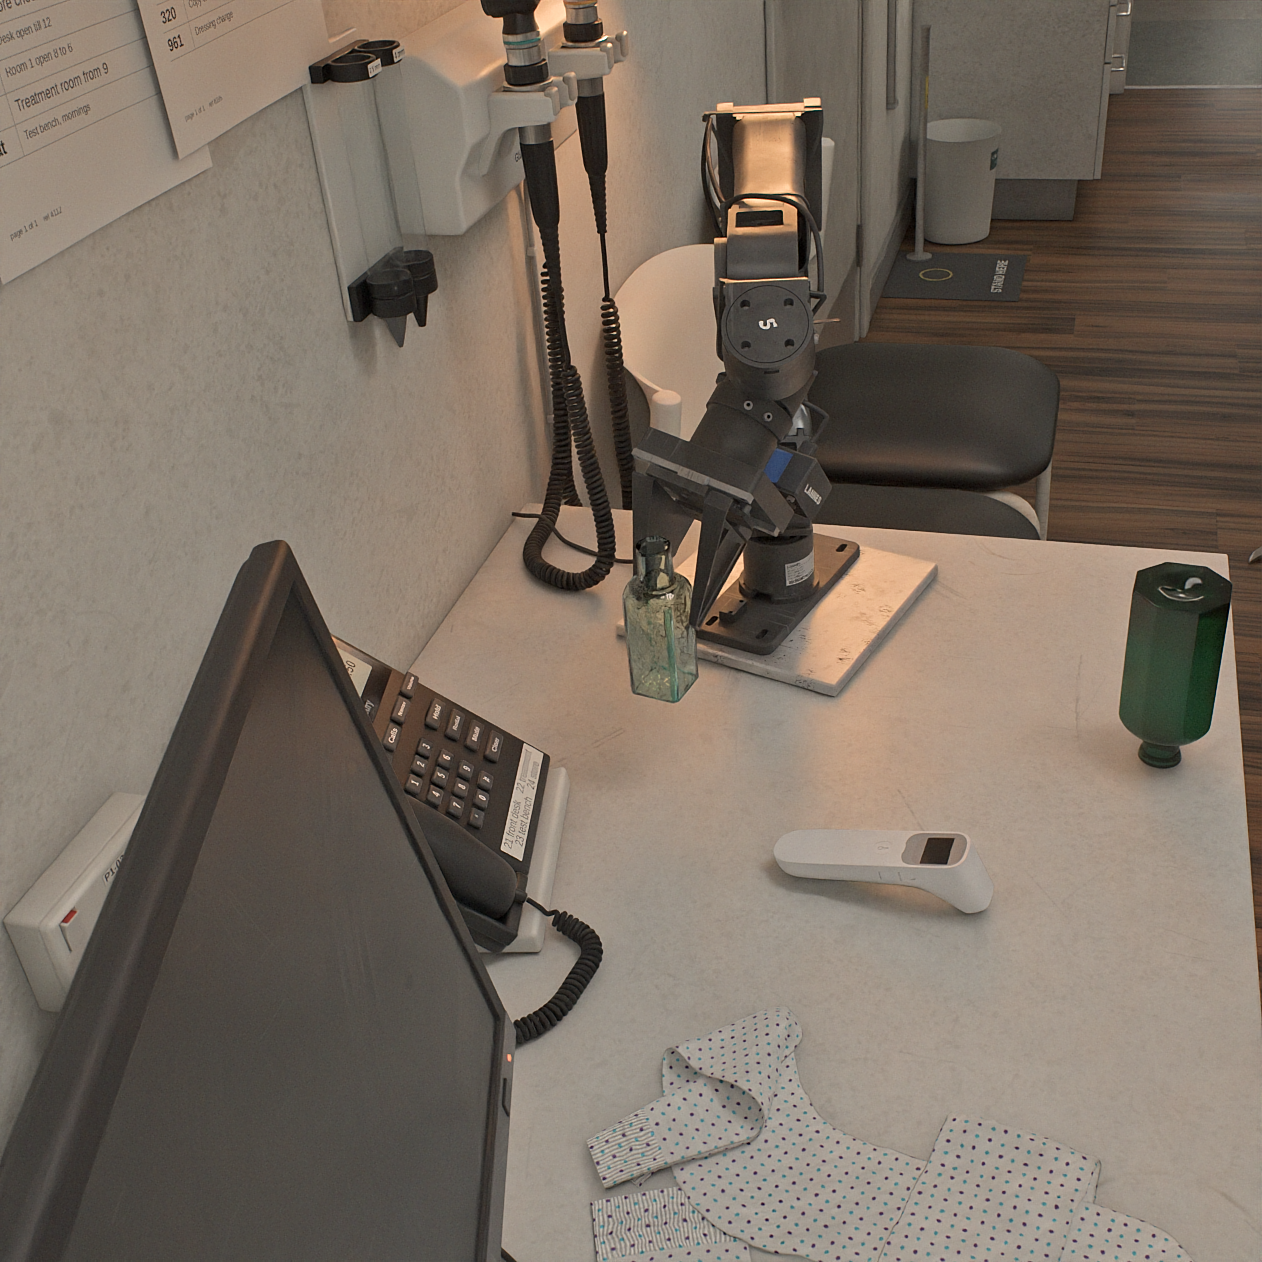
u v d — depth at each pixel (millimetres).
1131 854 1024
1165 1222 789
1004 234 4174
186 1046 462
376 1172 587
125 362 866
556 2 1308
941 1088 873
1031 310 3703
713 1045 893
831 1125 855
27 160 767
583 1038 925
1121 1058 881
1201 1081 863
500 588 1382
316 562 1109
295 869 578
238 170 961
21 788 813
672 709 1204
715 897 1020
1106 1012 911
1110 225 4171
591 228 1641
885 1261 776
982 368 2271
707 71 2049
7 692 794
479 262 1351
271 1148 502
